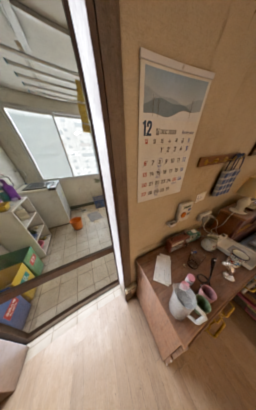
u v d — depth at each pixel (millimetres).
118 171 424
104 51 272
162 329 707
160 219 741
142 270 750
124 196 496
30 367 905
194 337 515
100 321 1053
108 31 265
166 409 768
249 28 419
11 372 833
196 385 823
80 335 993
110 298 1195
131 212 578
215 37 379
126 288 993
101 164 506
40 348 963
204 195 862
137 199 547
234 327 1031
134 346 933
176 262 796
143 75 325
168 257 826
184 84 390
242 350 942
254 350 949
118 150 386
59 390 827
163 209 701
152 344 939
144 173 489
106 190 560
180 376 841
